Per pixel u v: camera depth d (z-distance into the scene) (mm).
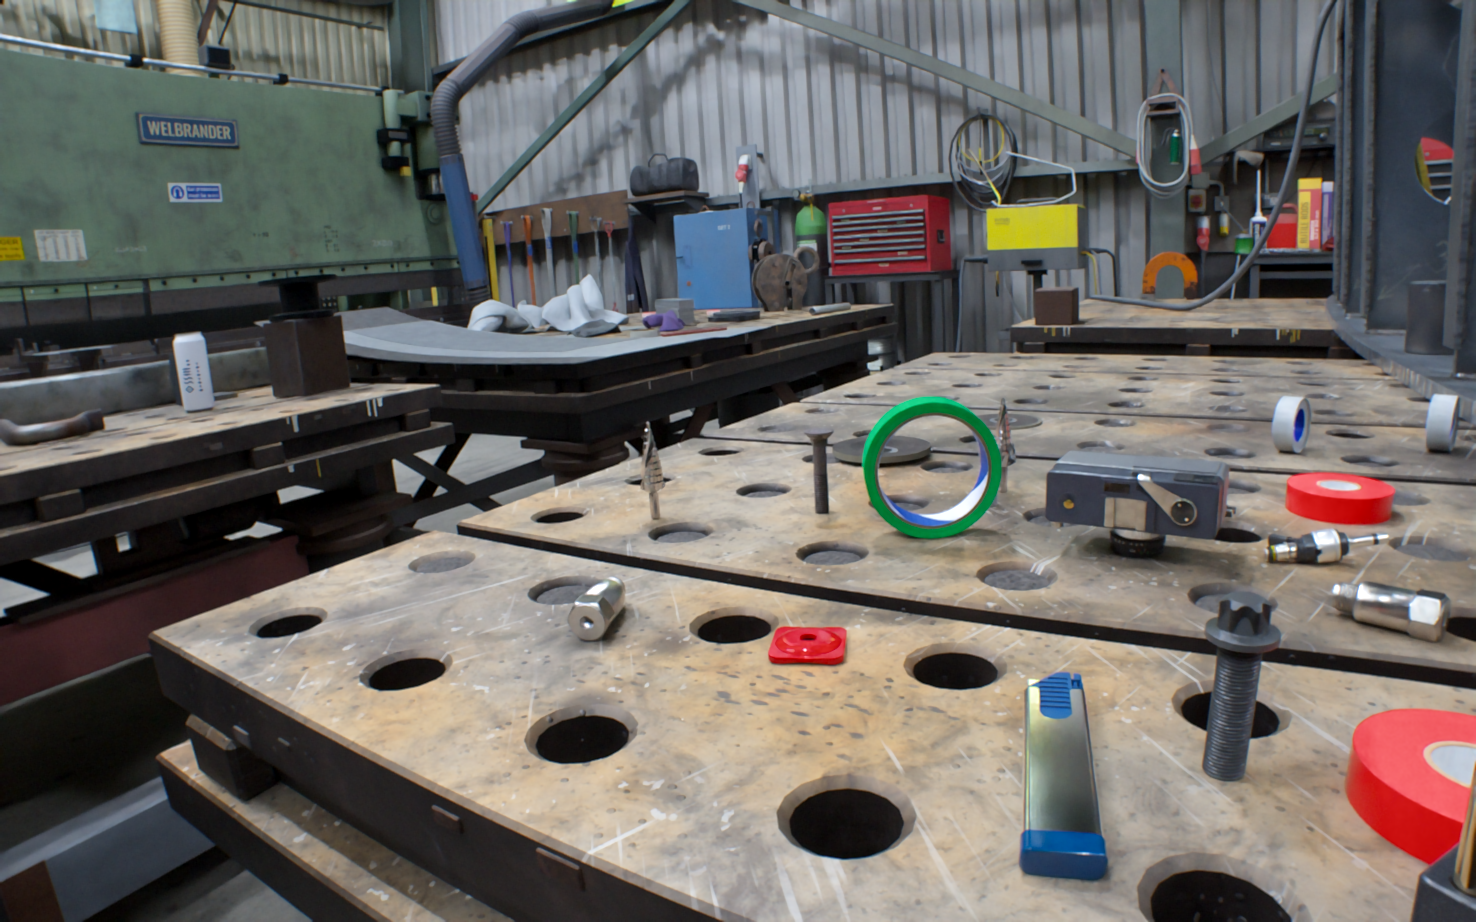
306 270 4766
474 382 2273
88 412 1423
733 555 568
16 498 1068
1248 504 586
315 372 1764
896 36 5541
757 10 6060
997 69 5269
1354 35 1744
